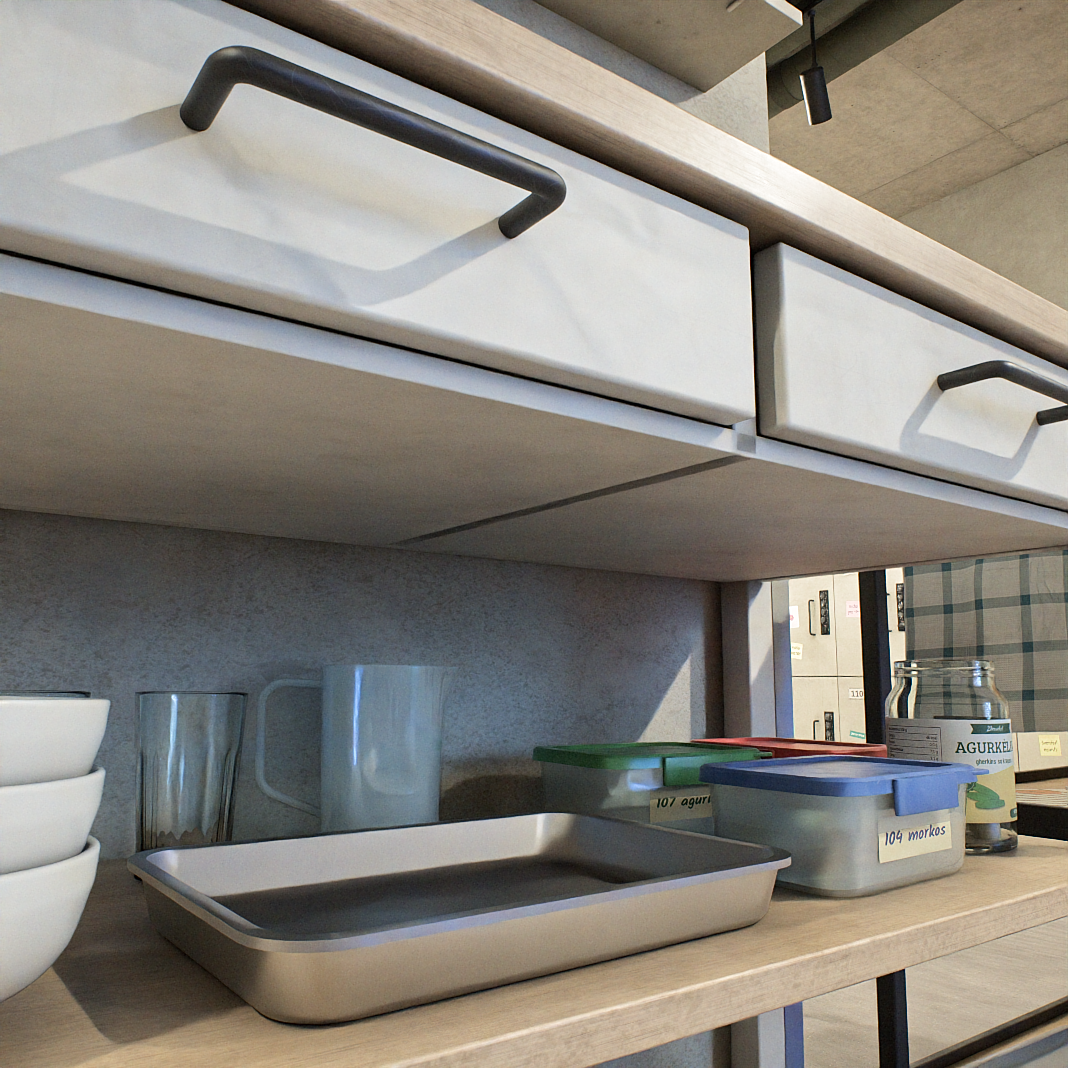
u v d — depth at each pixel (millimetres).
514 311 347
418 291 323
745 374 423
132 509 596
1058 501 607
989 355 566
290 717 716
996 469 552
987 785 668
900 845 549
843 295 479
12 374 331
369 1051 303
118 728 642
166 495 550
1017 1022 1170
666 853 548
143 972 381
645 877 552
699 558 807
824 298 468
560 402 377
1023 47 3362
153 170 273
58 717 308
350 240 310
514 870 582
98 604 645
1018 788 1175
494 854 591
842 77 3556
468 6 337
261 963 323
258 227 290
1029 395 591
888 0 2991
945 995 1807
